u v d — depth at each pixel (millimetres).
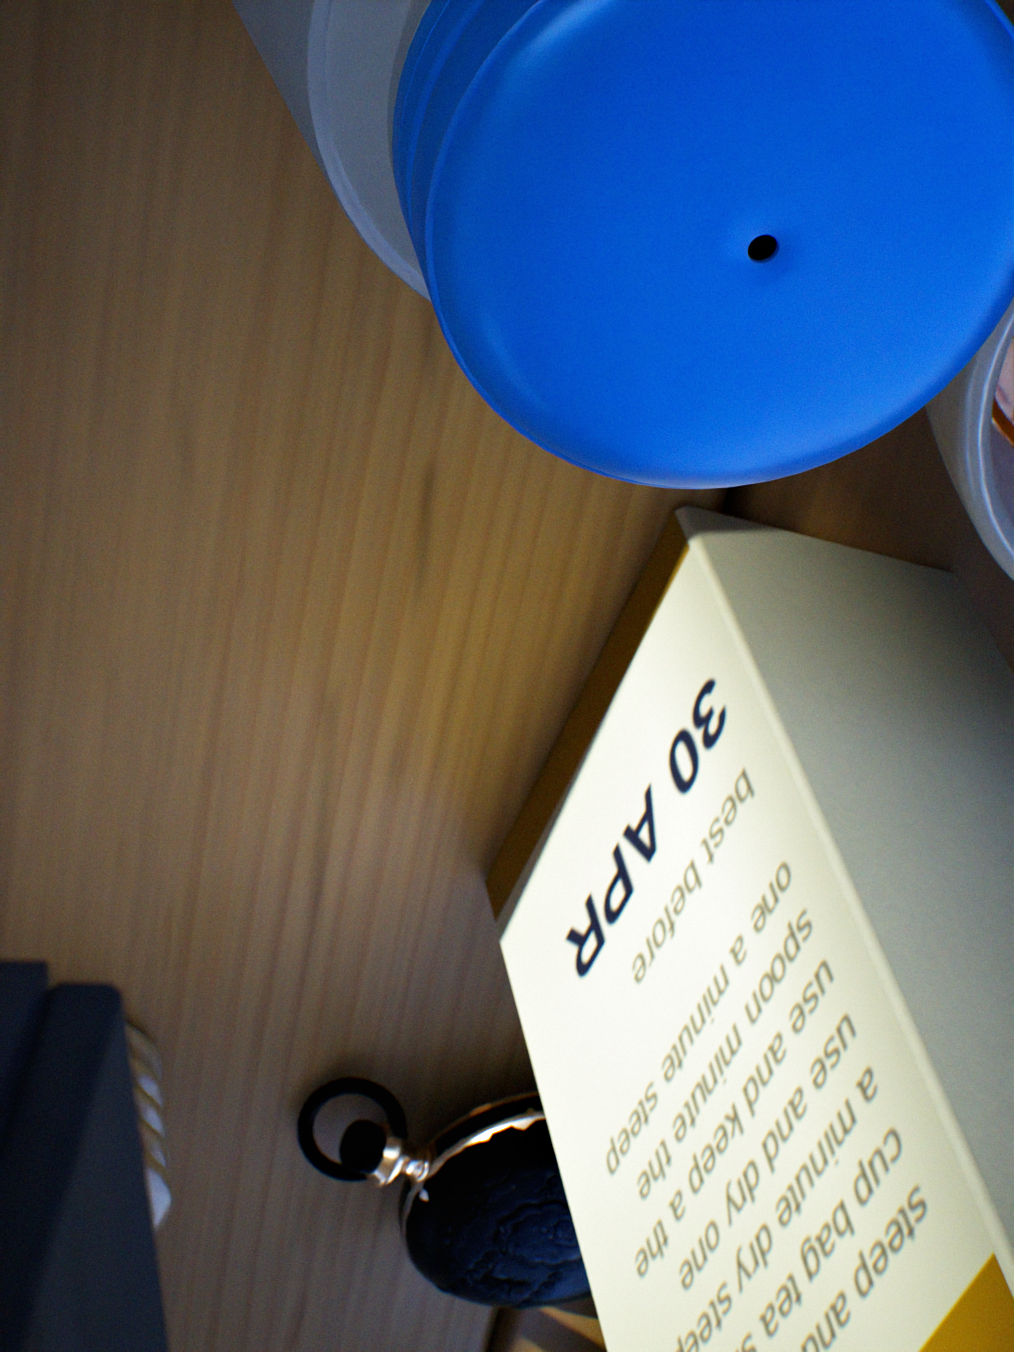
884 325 142
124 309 258
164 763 294
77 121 245
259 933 312
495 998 325
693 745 264
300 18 159
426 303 263
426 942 317
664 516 284
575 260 137
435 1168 328
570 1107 272
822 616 272
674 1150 247
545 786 300
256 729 293
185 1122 330
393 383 268
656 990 259
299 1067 327
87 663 284
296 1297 355
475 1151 326
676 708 270
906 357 144
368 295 262
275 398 267
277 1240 347
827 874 231
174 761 294
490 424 273
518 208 135
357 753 297
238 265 257
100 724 289
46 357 260
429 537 281
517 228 136
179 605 281
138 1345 66
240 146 250
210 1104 329
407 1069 330
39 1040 62
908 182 137
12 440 265
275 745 295
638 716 279
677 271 138
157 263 256
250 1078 327
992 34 135
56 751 290
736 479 149
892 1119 210
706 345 141
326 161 162
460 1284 338
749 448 146
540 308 139
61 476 269
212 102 246
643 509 283
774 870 241
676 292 139
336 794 301
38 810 295
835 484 285
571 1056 275
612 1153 260
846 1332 209
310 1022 322
